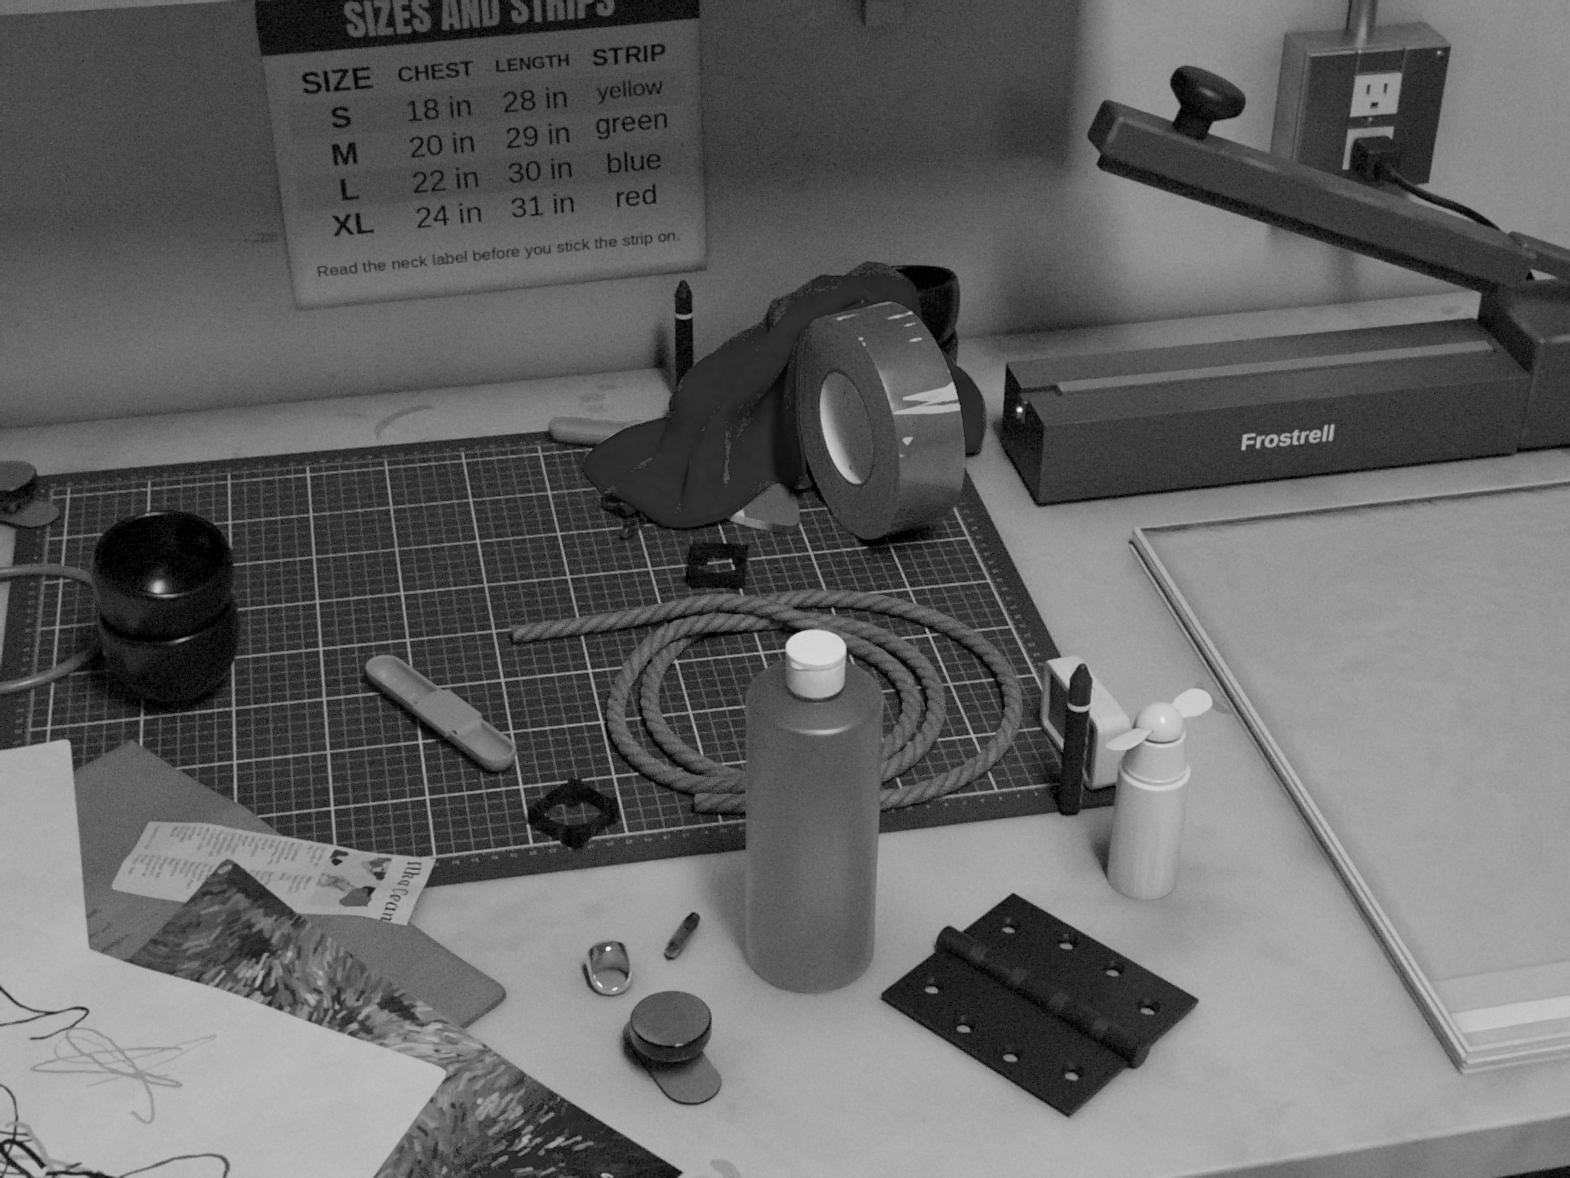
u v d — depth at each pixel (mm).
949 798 1324
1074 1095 1138
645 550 1527
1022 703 1398
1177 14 1682
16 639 1438
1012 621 1467
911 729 1363
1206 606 1464
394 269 1655
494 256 1665
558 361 1721
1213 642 1432
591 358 1725
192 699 1379
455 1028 1171
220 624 1352
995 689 1409
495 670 1418
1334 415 1590
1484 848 1278
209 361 1663
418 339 1688
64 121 1553
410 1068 1148
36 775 1326
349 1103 1129
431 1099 1135
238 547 1524
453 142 1617
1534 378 1610
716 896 1260
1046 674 1356
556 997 1196
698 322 1728
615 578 1500
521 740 1363
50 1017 1169
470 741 1353
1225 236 1784
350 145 1602
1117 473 1577
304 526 1545
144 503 1566
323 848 1277
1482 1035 1162
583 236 1672
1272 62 1717
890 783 1335
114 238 1602
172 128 1571
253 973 1194
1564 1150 1154
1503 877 1259
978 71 1672
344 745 1357
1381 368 1614
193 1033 1160
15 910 1229
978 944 1213
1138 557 1529
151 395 1667
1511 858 1272
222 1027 1164
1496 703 1385
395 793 1322
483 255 1663
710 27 1613
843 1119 1131
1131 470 1578
